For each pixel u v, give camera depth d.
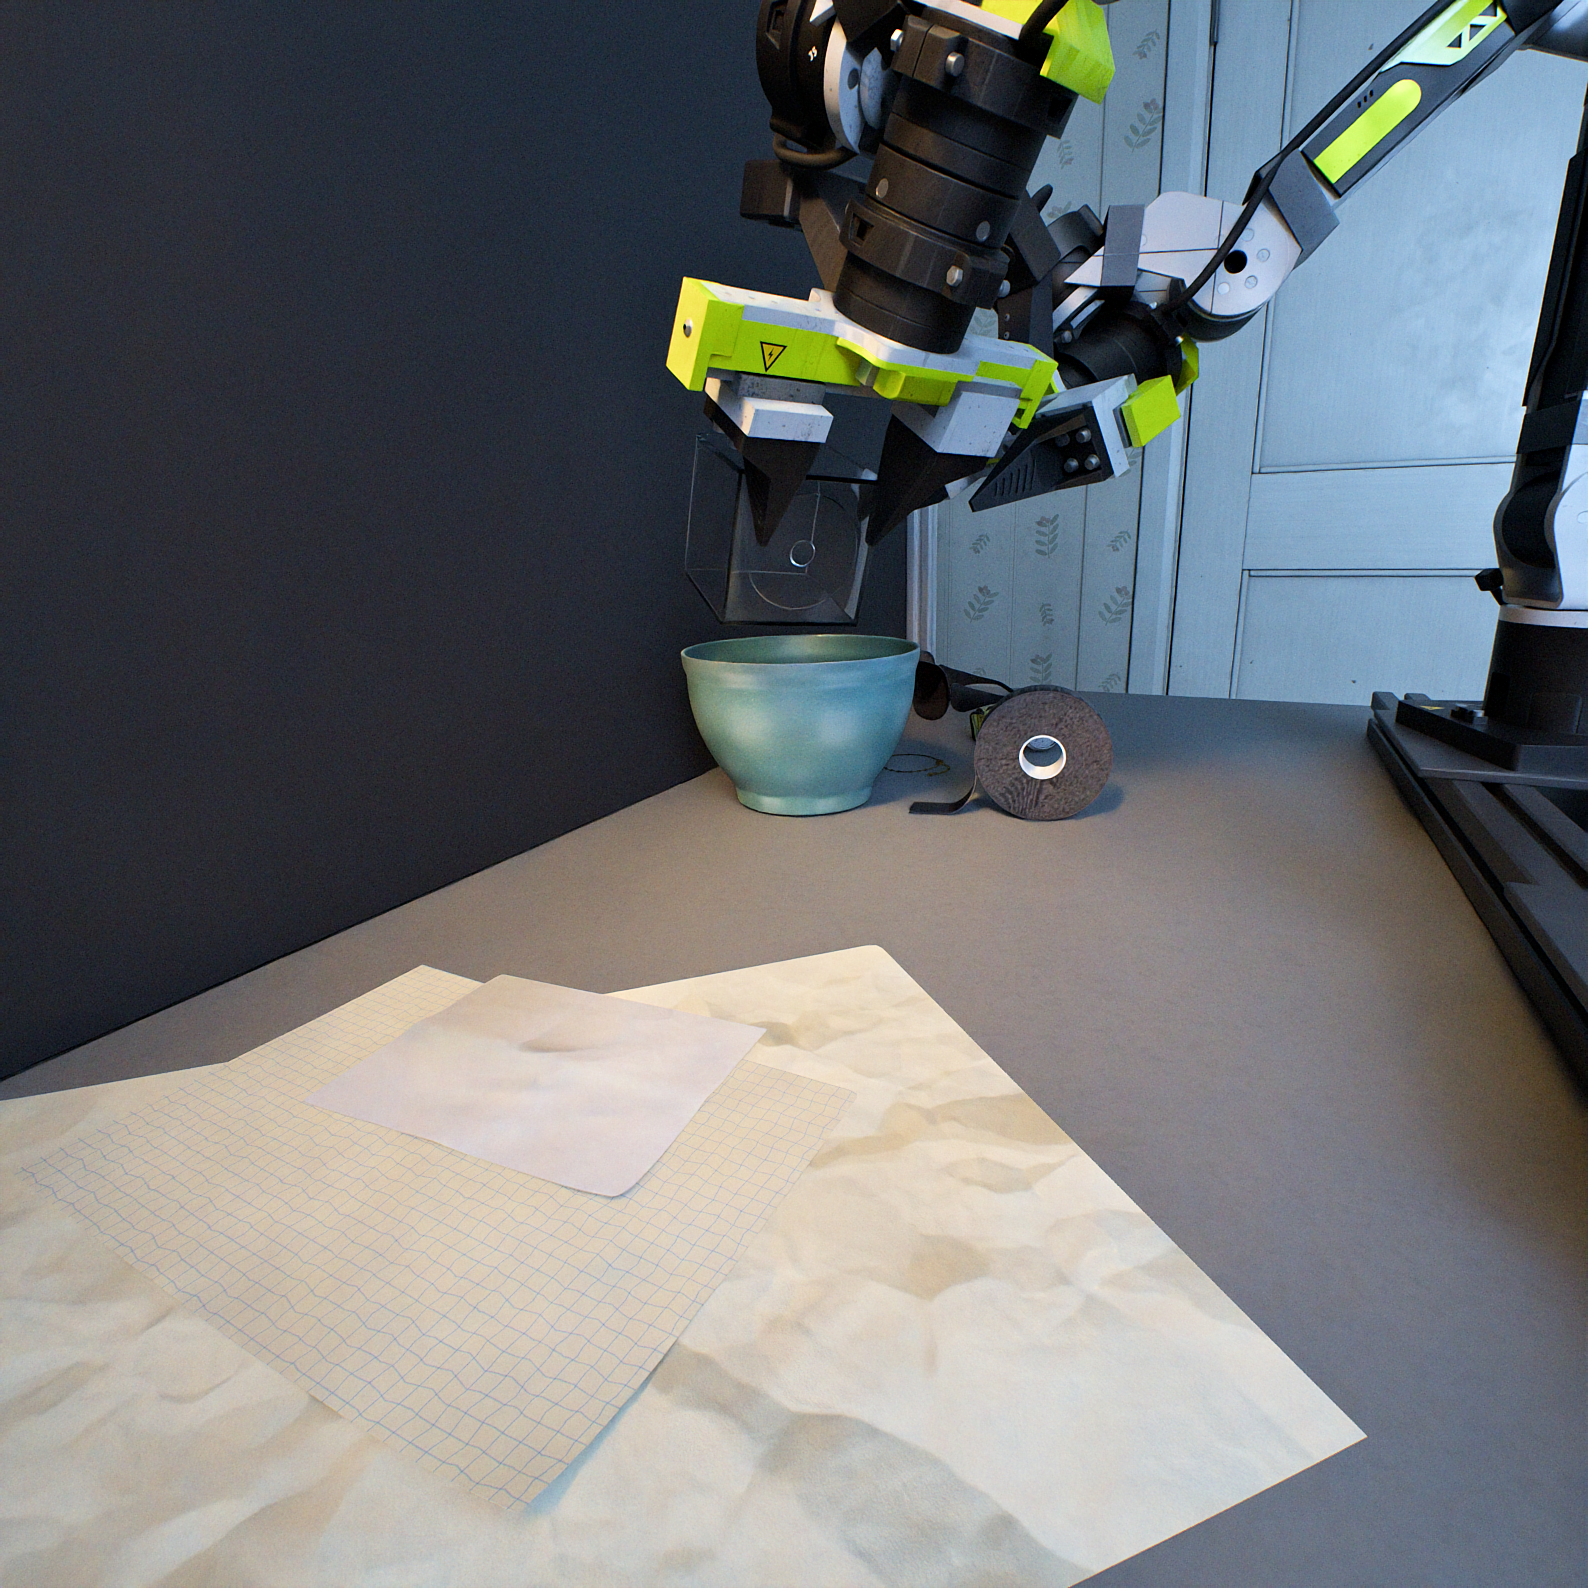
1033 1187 0.229
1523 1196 0.218
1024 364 0.382
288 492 0.360
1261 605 1.480
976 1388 0.173
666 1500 0.153
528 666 0.496
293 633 0.368
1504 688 0.512
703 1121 0.259
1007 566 1.655
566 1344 0.184
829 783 0.540
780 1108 0.265
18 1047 0.292
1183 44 1.304
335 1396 0.172
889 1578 0.140
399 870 0.430
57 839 0.297
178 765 0.332
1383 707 0.671
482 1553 0.145
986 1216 0.219
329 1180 0.237
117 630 0.308
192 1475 0.158
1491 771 0.449
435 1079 0.281
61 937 0.301
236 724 0.350
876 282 0.314
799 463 0.351
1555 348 0.464
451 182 0.414
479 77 0.421
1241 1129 0.249
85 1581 0.140
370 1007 0.332
